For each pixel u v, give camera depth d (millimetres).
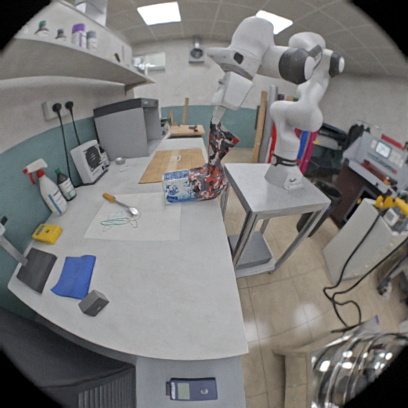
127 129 660
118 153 745
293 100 1487
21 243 209
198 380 145
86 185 533
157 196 464
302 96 355
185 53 2024
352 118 1782
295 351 354
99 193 483
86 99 494
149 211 404
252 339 633
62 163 431
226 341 153
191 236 336
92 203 431
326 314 638
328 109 2446
